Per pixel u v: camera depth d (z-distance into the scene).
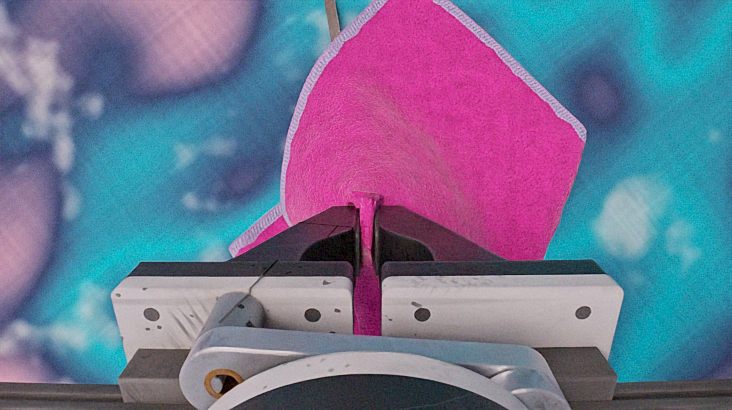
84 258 0.206
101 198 0.206
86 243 0.206
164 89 0.206
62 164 0.205
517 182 0.204
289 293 0.079
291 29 0.207
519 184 0.204
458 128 0.207
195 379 0.064
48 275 0.206
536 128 0.206
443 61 0.206
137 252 0.207
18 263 0.205
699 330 0.215
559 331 0.082
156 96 0.206
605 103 0.211
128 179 0.206
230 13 0.206
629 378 0.214
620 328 0.214
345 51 0.196
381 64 0.202
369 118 0.182
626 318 0.214
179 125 0.206
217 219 0.207
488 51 0.207
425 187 0.171
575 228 0.212
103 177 0.206
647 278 0.213
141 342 0.083
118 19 0.205
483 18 0.209
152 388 0.077
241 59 0.206
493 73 0.207
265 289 0.079
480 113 0.207
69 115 0.205
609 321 0.082
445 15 0.206
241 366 0.063
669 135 0.212
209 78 0.206
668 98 0.212
